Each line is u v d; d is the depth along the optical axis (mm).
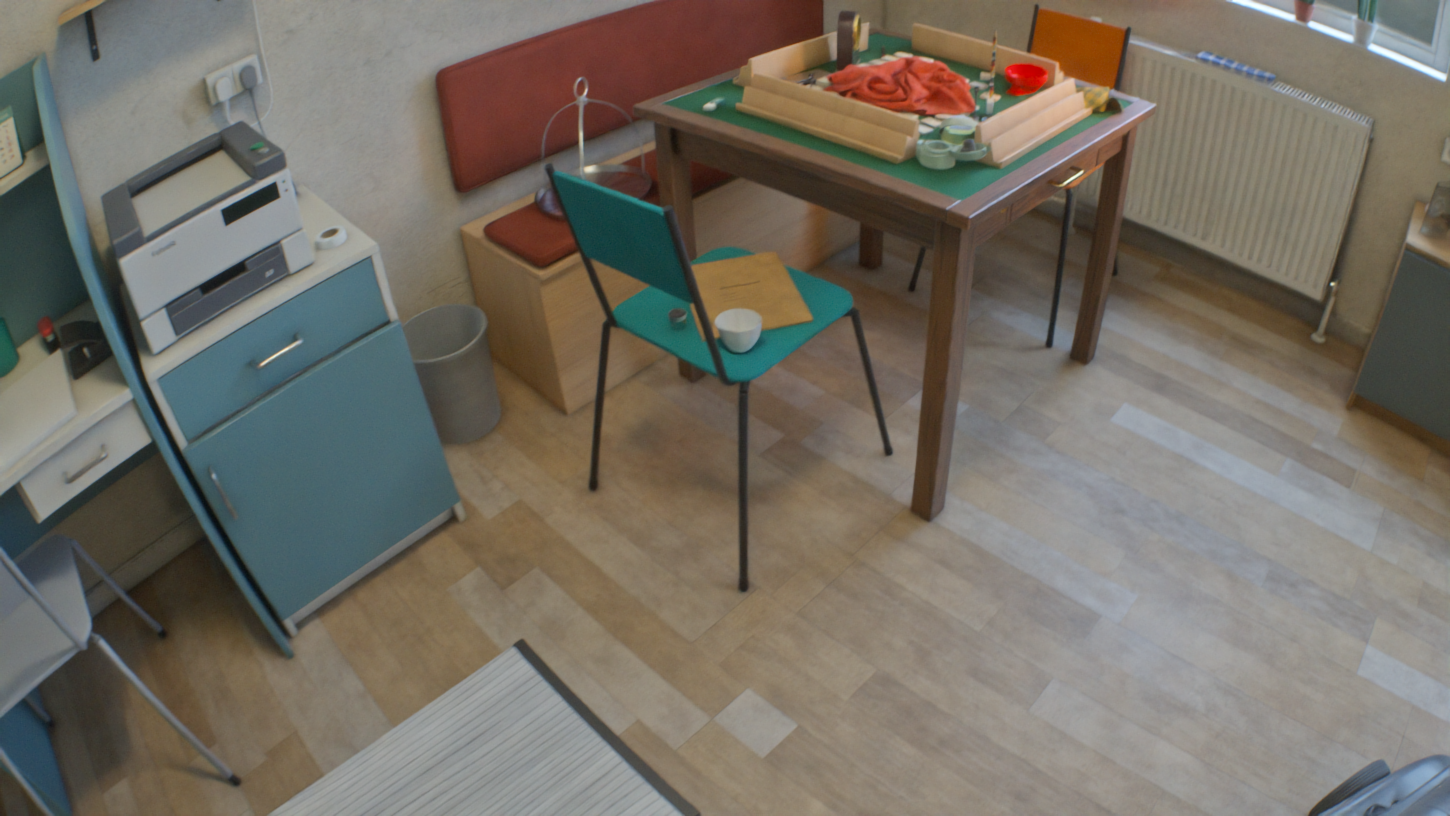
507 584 1723
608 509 1905
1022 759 1419
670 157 1867
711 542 1835
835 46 2044
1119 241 2895
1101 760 1406
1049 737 1452
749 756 1433
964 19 2864
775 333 1651
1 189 904
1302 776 1324
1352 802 1022
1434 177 1994
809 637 1643
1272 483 1954
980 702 1520
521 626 1639
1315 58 2097
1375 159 2113
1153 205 2611
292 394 1369
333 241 1407
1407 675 1467
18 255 1099
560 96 2108
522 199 2205
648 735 1459
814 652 1615
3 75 928
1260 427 2121
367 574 1717
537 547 1809
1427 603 1613
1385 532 1800
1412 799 889
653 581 1747
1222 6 2219
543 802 797
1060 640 1625
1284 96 2122
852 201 1597
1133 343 2414
